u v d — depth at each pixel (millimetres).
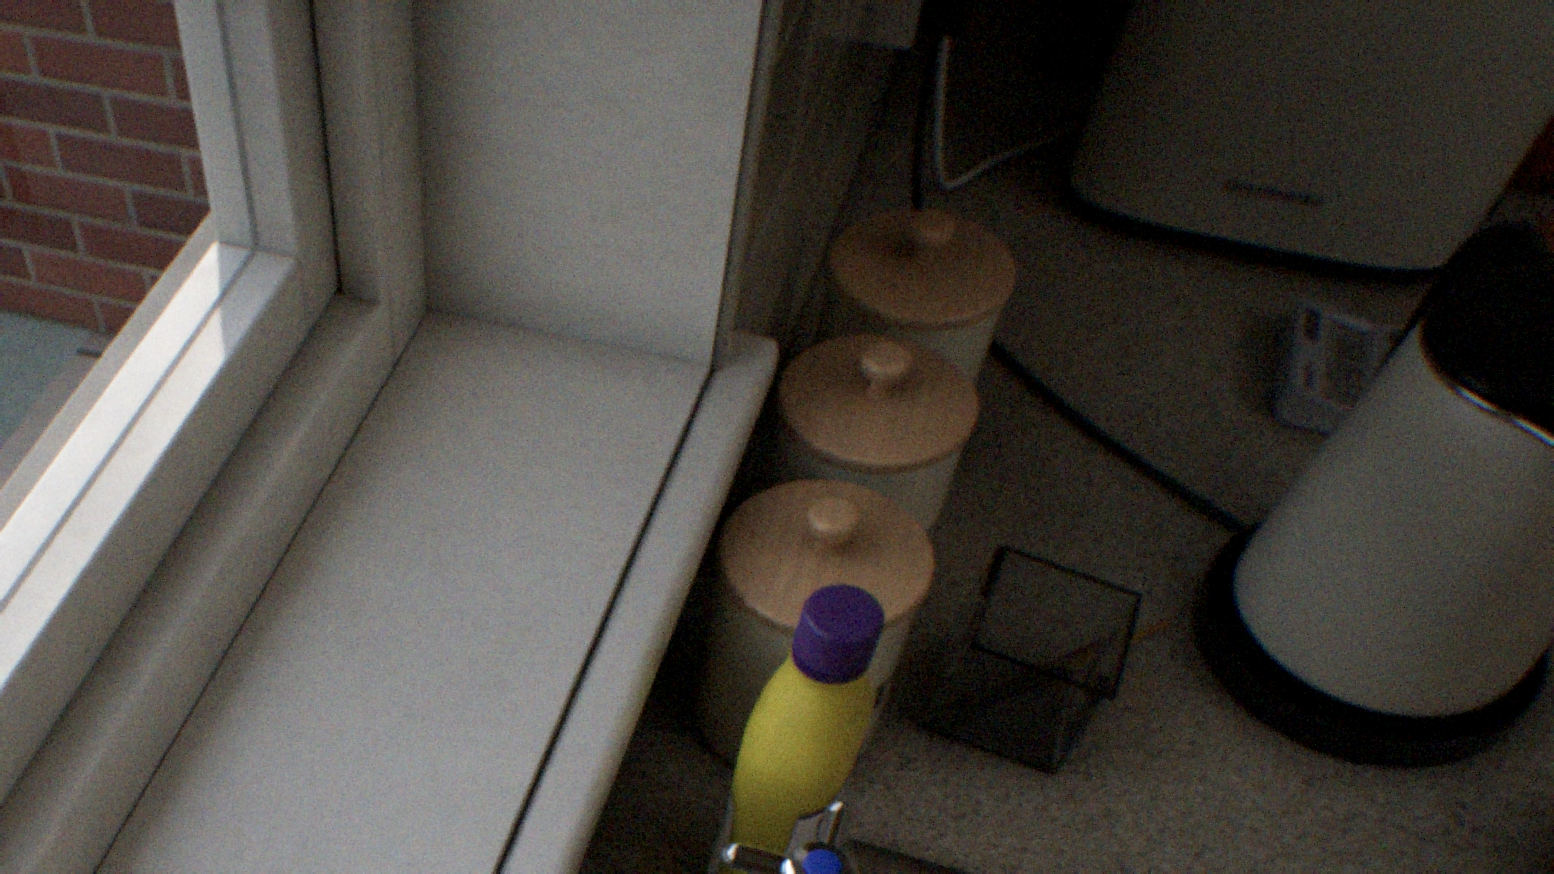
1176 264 1083
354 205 726
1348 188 1010
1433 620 760
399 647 699
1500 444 691
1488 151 971
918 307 869
